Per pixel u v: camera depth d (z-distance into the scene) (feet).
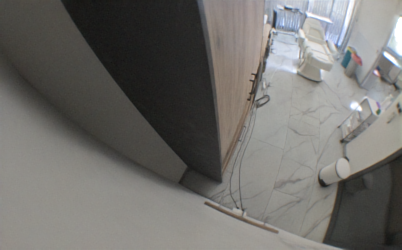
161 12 0.693
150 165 3.641
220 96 1.407
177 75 1.177
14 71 0.527
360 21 4.193
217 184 5.729
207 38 0.776
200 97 1.292
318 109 6.263
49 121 0.548
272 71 8.491
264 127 6.596
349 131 4.370
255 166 5.743
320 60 5.390
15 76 0.479
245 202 5.052
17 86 0.407
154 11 0.702
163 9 0.669
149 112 2.411
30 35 0.674
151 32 0.871
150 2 0.648
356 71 6.270
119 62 1.439
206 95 1.221
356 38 5.512
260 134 6.461
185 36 0.791
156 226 0.347
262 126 6.651
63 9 0.874
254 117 7.016
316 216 3.754
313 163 4.999
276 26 11.150
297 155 5.440
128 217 0.302
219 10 0.802
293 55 9.035
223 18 0.898
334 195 3.865
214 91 1.173
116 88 2.086
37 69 0.919
